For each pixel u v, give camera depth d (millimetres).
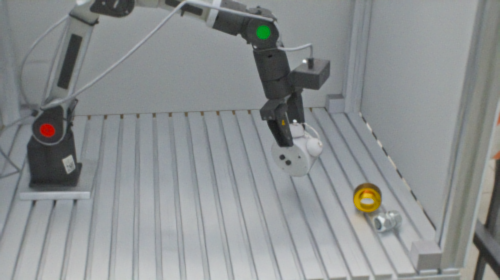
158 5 1189
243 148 1551
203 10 1193
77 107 1650
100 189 1361
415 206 1327
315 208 1314
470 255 2422
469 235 1126
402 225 1268
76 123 1622
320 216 1290
